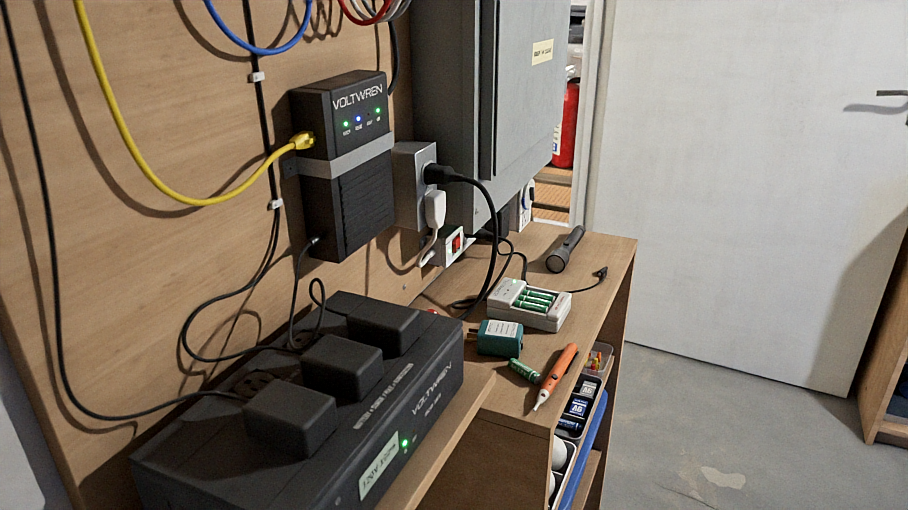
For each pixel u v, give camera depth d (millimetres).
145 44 438
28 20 365
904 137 1694
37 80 376
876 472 1783
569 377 786
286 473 443
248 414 459
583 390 1131
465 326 893
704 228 2055
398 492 534
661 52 1898
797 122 1801
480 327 830
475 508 816
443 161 825
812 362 2066
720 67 1838
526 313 880
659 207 2098
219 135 517
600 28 1983
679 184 2035
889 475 1772
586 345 849
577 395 1116
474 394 650
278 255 617
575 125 2257
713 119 1905
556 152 2318
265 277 605
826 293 1955
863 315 1930
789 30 1719
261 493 427
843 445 1880
